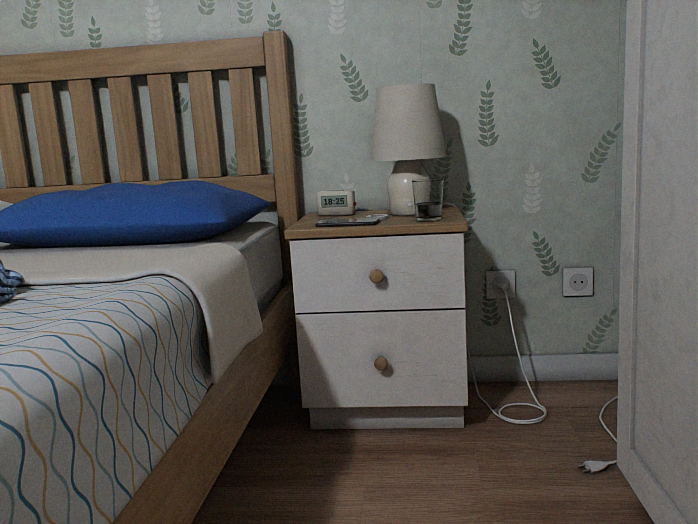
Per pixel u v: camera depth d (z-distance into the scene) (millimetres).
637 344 1126
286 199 1818
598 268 1827
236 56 1763
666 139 964
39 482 586
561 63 1732
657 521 1048
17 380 602
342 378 1576
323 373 1579
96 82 1866
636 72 1057
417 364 1550
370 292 1527
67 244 1491
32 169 1936
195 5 1796
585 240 1815
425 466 1445
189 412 940
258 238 1560
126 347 777
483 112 1775
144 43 1830
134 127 1836
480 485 1355
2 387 583
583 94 1741
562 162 1781
